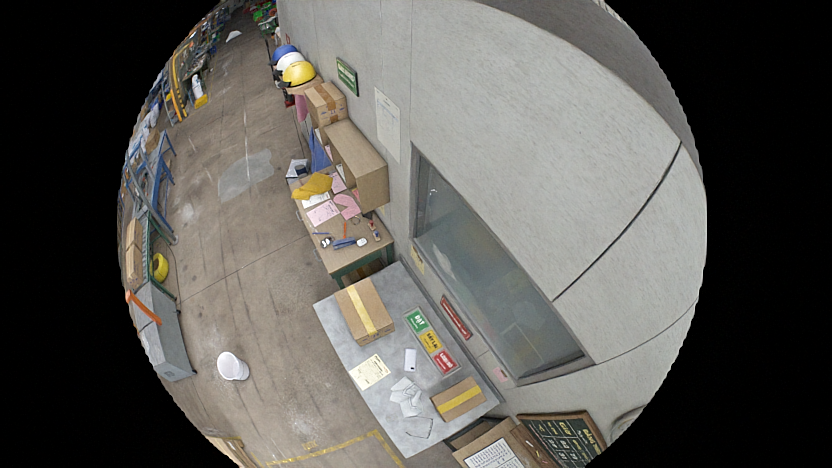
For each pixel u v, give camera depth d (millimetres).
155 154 3113
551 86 450
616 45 266
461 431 1921
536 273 755
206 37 8613
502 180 723
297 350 2431
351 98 1461
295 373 2303
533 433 1206
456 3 517
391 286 1934
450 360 1658
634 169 368
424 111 898
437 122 864
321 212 2069
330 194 2163
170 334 1942
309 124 3179
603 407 614
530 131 559
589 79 367
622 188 409
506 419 1467
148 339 1548
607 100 356
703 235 225
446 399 1398
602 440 590
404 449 1331
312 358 2400
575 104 424
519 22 419
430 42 684
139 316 1654
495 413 1737
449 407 1370
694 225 257
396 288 1926
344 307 1640
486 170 764
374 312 1630
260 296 2706
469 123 731
